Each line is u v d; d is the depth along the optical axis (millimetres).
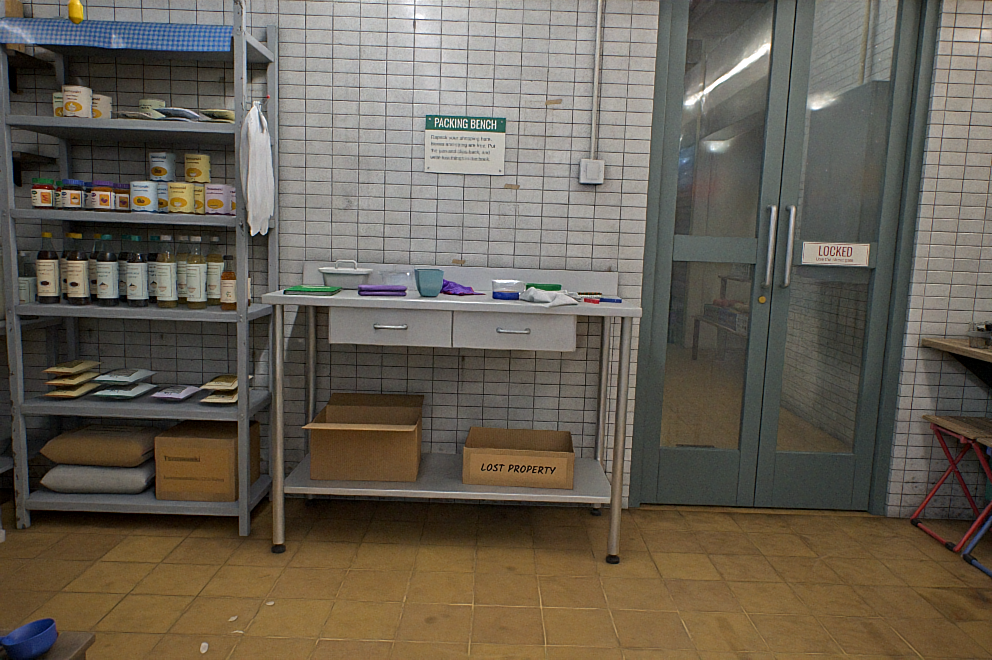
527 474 2449
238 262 2386
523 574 2298
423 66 2670
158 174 2531
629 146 2713
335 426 2347
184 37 2269
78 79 2667
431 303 2263
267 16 2643
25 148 2697
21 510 2490
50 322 2696
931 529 2801
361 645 1869
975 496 2901
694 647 1917
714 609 2122
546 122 2700
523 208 2740
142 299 2470
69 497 2536
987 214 2756
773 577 2342
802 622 2066
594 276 2743
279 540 2383
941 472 2887
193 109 2684
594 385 2831
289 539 2494
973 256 2777
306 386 2751
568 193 2734
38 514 2627
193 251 2751
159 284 2453
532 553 2454
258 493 2642
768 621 2065
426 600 2112
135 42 2265
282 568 2278
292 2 2638
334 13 2644
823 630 2027
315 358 2741
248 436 2481
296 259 2758
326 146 2705
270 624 1952
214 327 2790
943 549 2615
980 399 2850
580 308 2268
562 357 2815
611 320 2798
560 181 2728
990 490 2852
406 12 2645
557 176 2726
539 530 2651
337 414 2686
